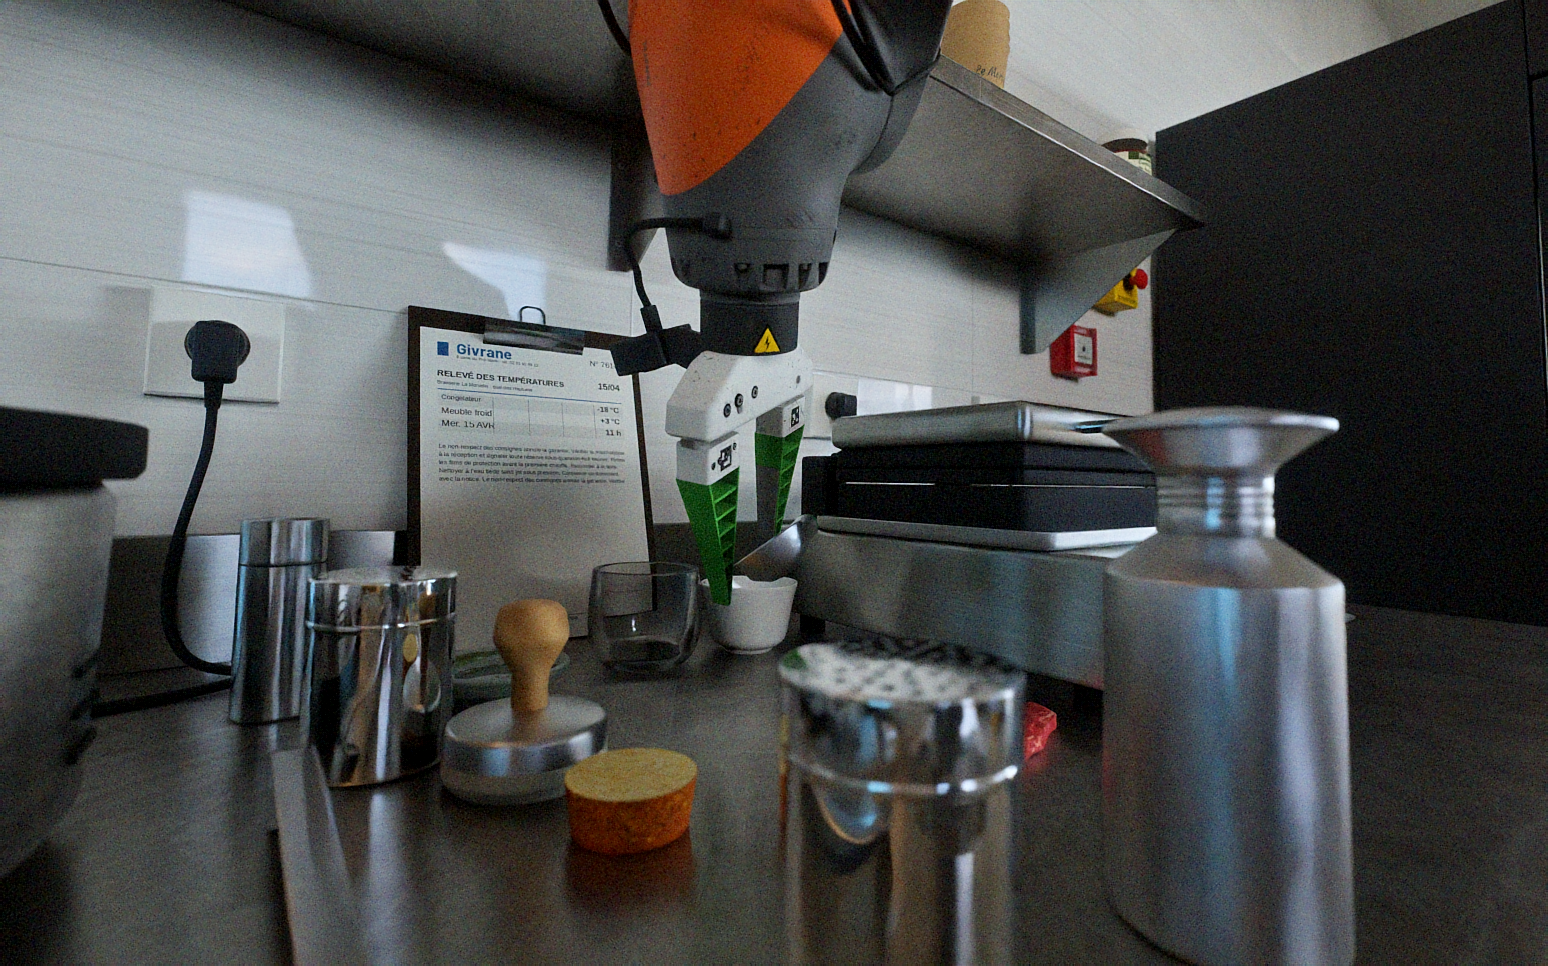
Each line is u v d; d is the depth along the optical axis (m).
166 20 0.560
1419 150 1.193
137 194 0.545
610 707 0.458
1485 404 1.112
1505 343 1.098
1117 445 0.581
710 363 0.414
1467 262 1.138
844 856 0.172
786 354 0.467
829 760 0.176
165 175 0.556
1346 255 1.267
